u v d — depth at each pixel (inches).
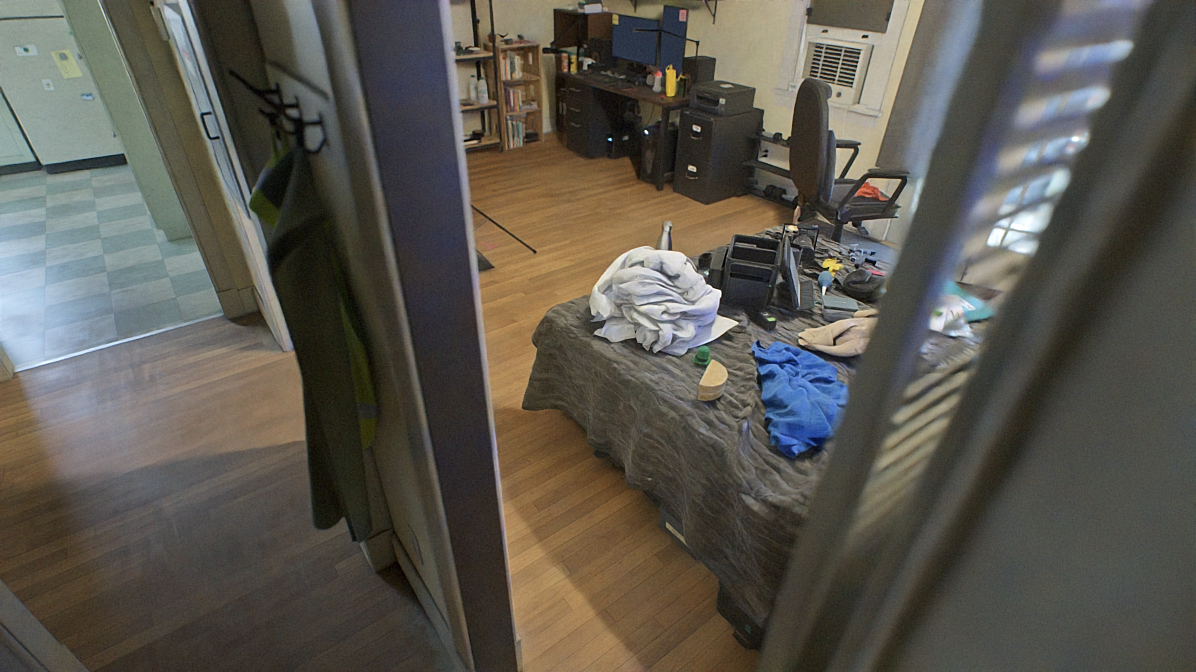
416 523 61.83
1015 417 9.19
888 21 149.87
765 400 71.40
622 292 83.47
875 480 19.91
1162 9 9.70
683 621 74.28
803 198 140.80
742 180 195.69
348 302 49.19
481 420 45.82
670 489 76.98
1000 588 10.33
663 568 80.47
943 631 11.63
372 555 77.28
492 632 60.97
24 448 97.15
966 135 12.58
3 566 79.24
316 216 36.10
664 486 77.71
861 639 20.22
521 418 104.98
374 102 30.48
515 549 82.59
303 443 99.03
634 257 85.95
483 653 61.79
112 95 141.38
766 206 190.41
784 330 85.98
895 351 15.58
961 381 20.76
